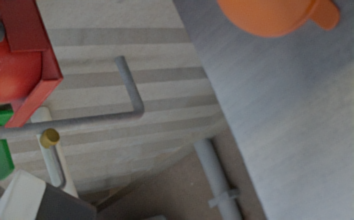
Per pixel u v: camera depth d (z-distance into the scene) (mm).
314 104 462
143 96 1291
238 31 530
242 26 504
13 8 685
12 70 674
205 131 1672
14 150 1299
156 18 953
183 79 1211
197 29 577
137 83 1144
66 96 1085
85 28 907
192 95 1400
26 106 708
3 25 668
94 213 92
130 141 1517
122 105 1288
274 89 499
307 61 464
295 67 476
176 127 1561
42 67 698
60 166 876
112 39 941
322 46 449
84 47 919
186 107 1400
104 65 1065
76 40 903
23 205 86
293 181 487
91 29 914
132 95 1014
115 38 943
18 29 672
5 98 699
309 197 473
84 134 1396
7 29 665
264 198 518
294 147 484
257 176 524
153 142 1688
